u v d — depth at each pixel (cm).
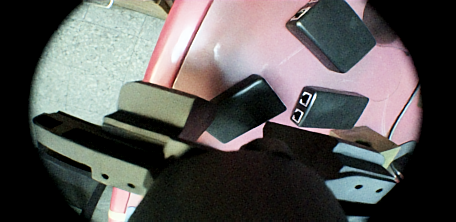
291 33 14.9
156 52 14.4
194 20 13.3
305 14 12.2
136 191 6.5
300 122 18.0
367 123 22.9
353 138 20.0
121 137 6.2
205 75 15.9
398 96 21.2
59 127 5.5
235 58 15.5
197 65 15.4
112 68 85.2
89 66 82.5
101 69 84.4
